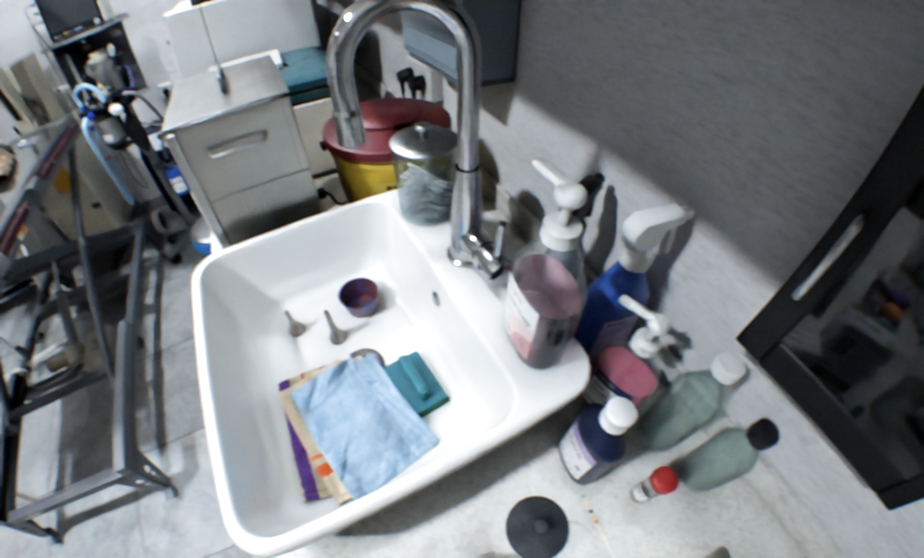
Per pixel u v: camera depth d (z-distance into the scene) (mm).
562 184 267
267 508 344
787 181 298
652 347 394
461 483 455
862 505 297
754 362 401
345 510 300
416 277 551
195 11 689
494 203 809
